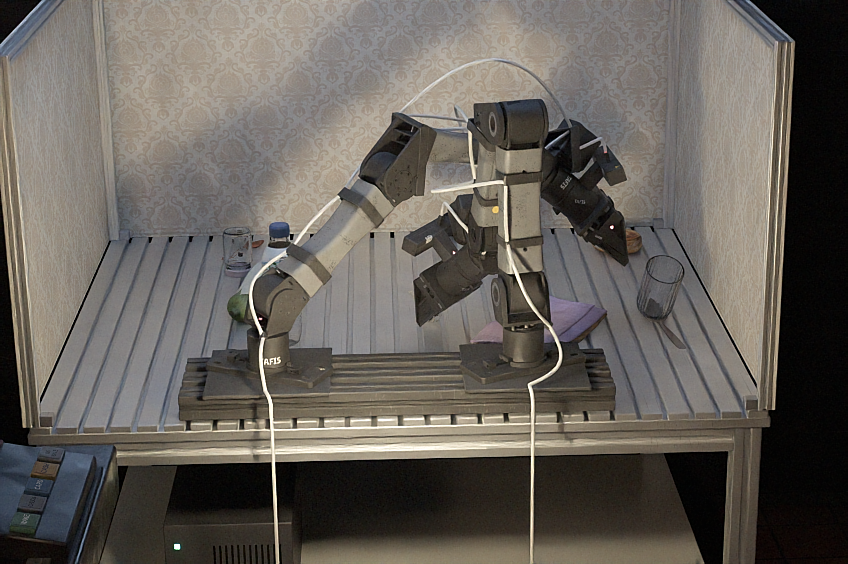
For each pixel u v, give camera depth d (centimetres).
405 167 278.1
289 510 306.2
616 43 349.8
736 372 288.1
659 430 275.1
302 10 345.9
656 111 354.4
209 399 271.6
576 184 298.3
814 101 371.6
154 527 344.0
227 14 345.8
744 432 275.8
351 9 346.2
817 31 366.9
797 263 383.1
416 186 280.1
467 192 358.7
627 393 280.5
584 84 352.2
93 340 305.5
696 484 399.1
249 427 272.0
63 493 159.4
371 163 280.7
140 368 293.1
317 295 325.5
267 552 303.5
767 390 272.5
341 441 274.2
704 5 321.2
